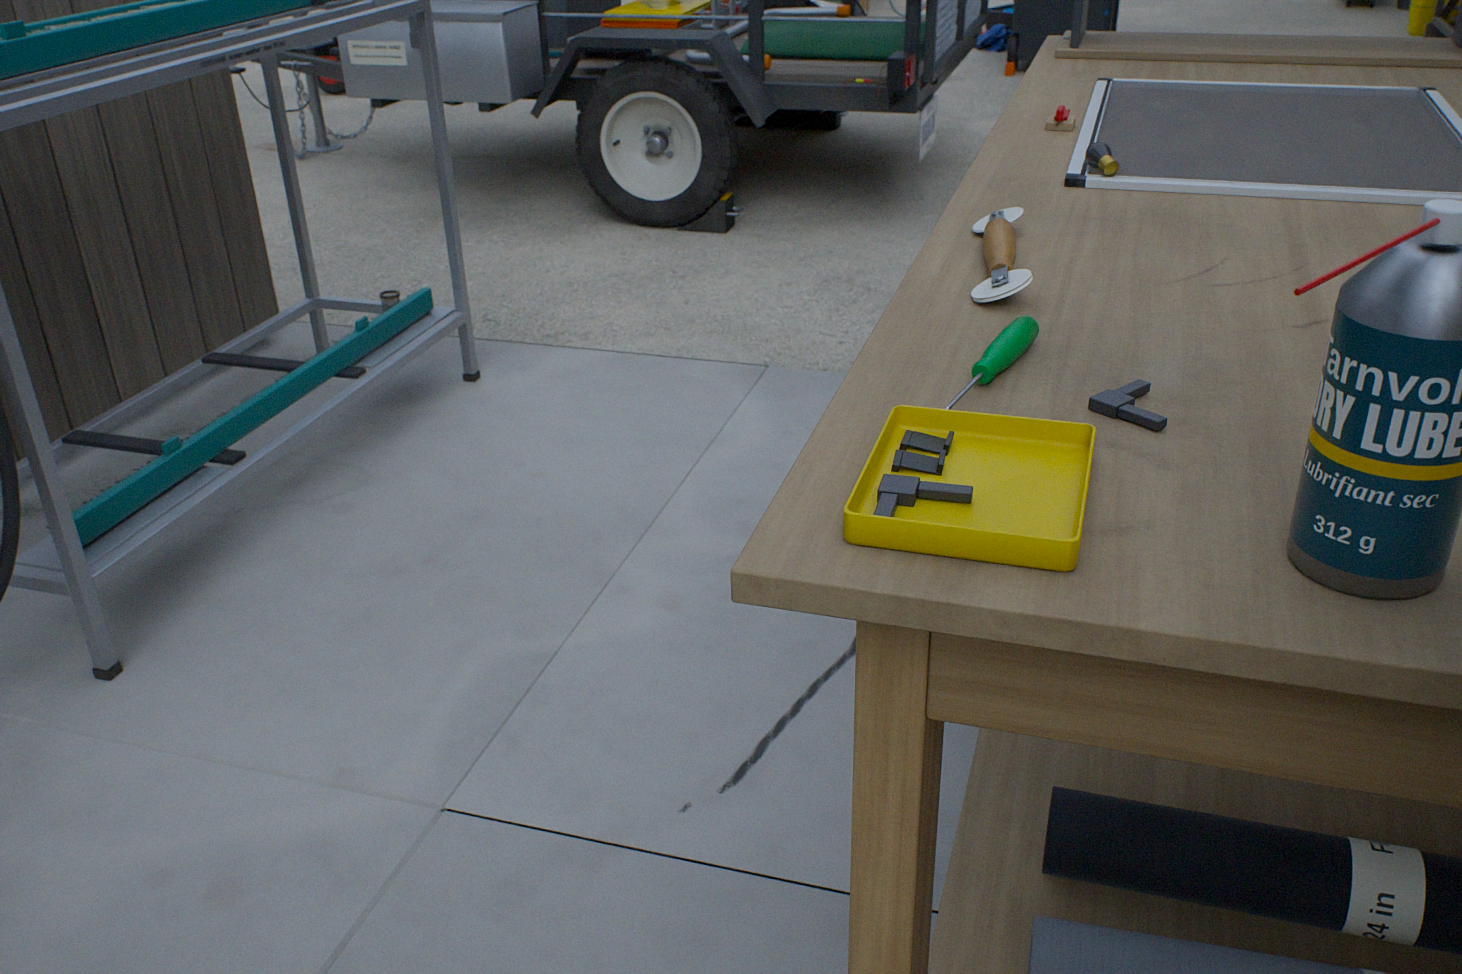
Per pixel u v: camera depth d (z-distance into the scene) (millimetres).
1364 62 1651
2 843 1685
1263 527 619
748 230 4049
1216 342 830
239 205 3078
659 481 2548
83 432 2376
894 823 706
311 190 4635
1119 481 665
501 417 2839
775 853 1632
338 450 2712
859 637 655
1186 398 754
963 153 4865
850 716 1874
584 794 1740
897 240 3915
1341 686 532
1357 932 1168
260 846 1668
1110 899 1238
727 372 3032
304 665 2024
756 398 2894
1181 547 605
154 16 2127
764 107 3842
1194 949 1096
